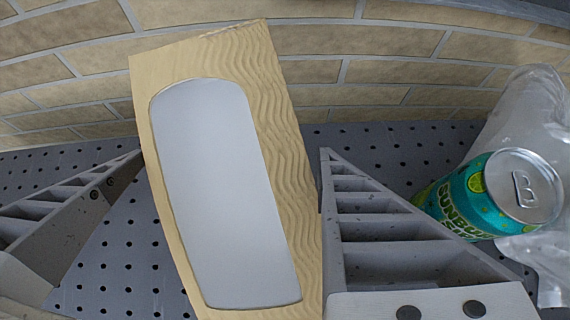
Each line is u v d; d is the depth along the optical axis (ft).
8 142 1.579
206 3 0.793
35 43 0.824
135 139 0.906
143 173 0.843
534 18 0.702
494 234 0.460
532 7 0.739
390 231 0.227
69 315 0.622
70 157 0.876
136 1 0.741
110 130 1.591
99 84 1.150
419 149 0.878
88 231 0.281
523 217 0.408
